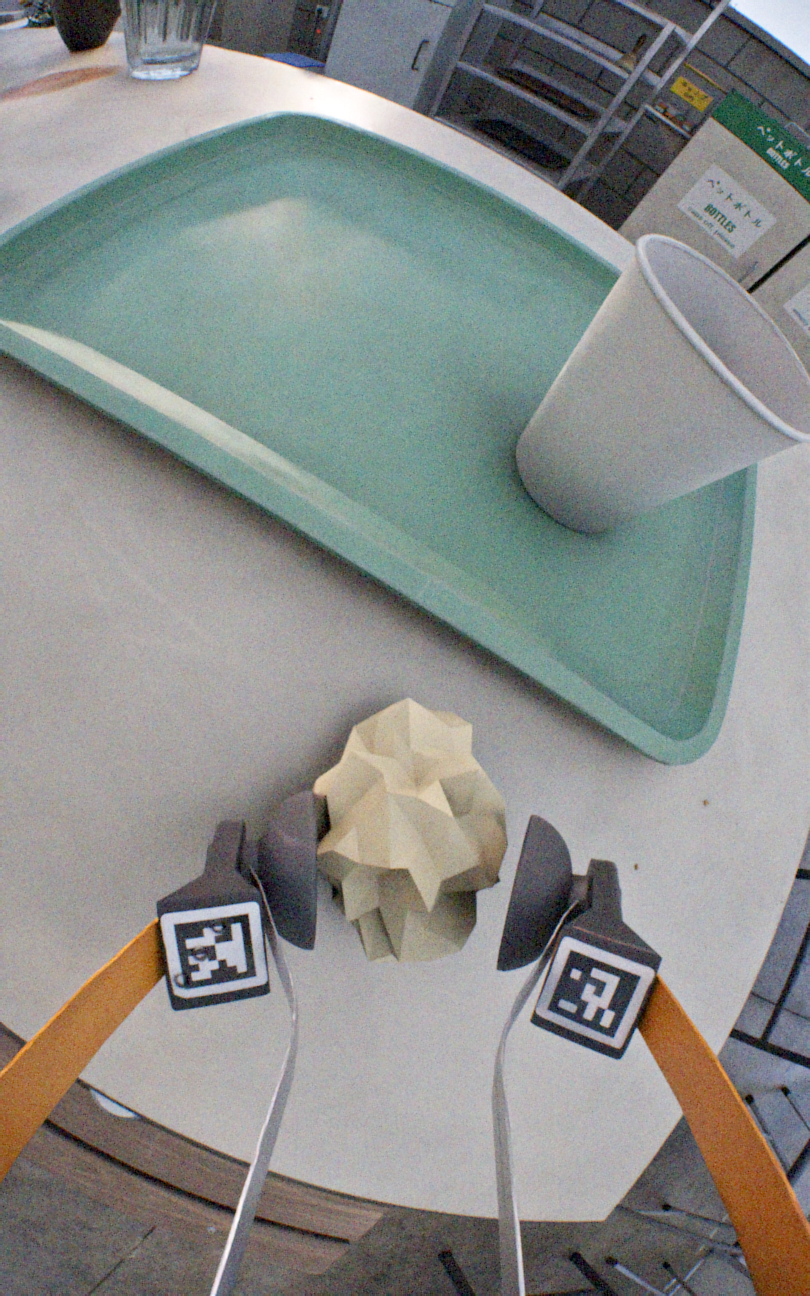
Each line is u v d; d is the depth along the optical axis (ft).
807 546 0.853
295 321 0.542
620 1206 2.103
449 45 2.878
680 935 0.530
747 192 2.767
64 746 0.371
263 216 0.578
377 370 0.561
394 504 0.521
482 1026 0.426
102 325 0.455
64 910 0.333
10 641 0.371
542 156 3.974
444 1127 0.379
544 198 0.899
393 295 0.607
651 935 0.516
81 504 0.422
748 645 0.692
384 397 0.553
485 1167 0.373
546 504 0.570
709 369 0.296
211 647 0.439
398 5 2.407
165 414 0.409
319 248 0.592
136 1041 0.318
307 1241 0.838
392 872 0.343
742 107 2.066
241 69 0.754
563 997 0.233
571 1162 0.400
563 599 0.565
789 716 0.697
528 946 0.290
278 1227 0.845
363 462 0.522
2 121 0.473
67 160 0.506
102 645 0.404
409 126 0.841
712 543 0.669
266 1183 0.898
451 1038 0.413
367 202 0.660
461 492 0.554
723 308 0.405
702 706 0.545
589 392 0.415
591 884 0.305
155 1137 0.851
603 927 0.242
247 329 0.517
